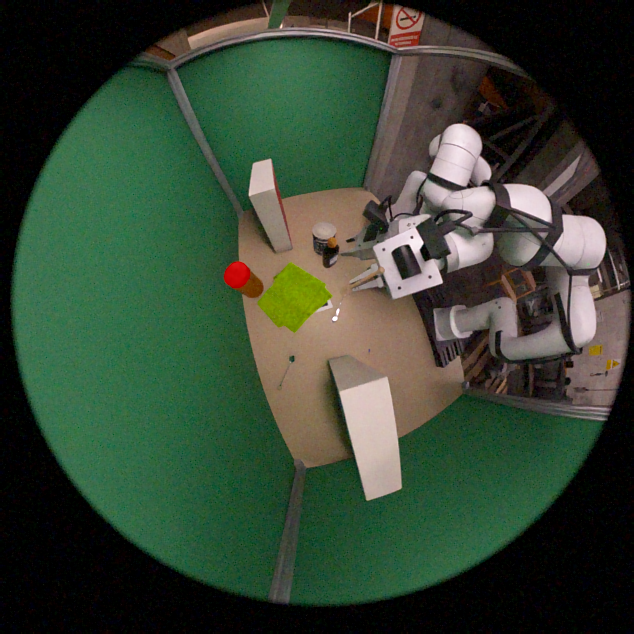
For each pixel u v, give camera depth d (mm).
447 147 97
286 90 147
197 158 233
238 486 100
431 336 445
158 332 134
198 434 119
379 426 148
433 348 436
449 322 357
